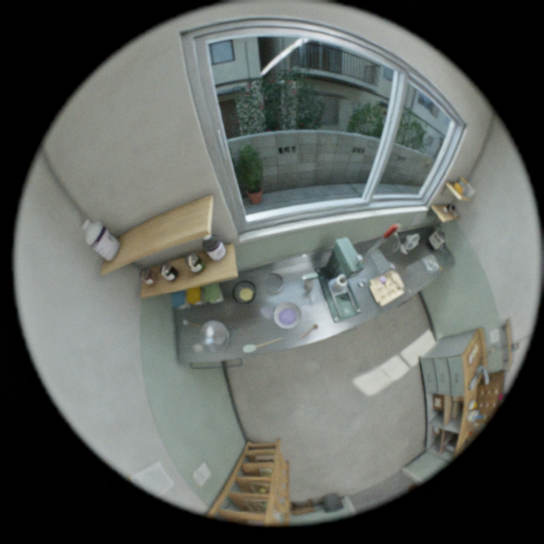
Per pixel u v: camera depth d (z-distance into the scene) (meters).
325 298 0.954
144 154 0.265
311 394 1.226
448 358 0.661
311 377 1.336
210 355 0.790
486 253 0.482
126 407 0.195
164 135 0.251
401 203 0.826
